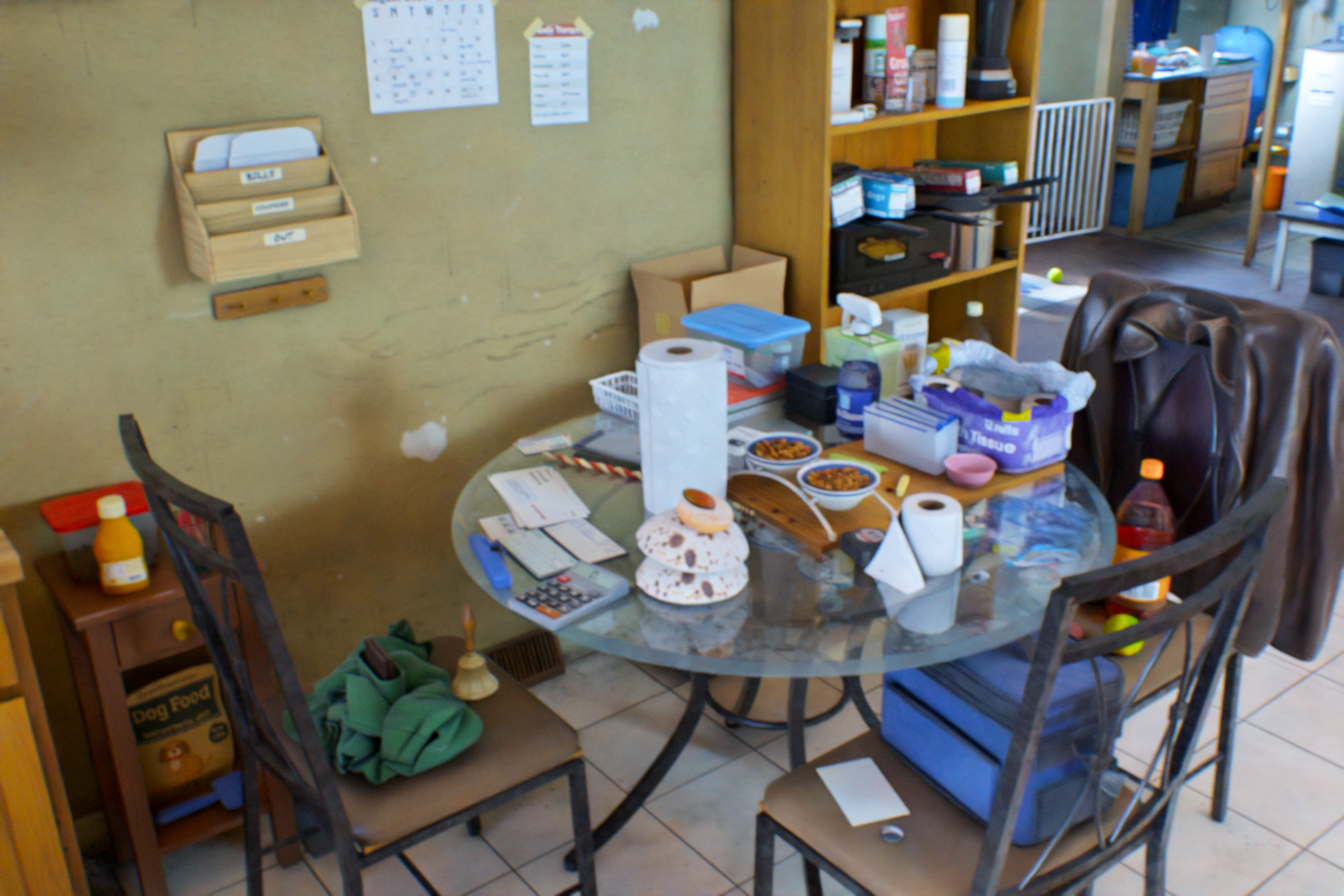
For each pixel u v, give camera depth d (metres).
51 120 2.133
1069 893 1.789
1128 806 1.703
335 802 1.814
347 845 1.848
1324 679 3.024
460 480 2.839
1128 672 2.210
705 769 2.757
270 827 2.611
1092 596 1.380
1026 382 2.411
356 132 2.462
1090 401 2.530
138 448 1.786
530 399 2.892
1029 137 3.202
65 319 2.237
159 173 2.263
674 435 2.125
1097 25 6.828
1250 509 1.526
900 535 1.961
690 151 2.967
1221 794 2.525
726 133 3.017
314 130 2.403
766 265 2.894
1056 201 7.310
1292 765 2.725
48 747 1.960
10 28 2.059
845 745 2.038
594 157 2.810
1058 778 1.780
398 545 2.789
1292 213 5.937
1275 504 1.576
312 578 2.682
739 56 2.934
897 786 1.936
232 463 2.501
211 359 2.416
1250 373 2.274
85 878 2.060
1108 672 1.792
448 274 2.673
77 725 2.462
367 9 2.406
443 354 2.720
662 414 2.118
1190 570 2.566
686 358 2.101
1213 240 6.998
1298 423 2.214
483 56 2.578
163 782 2.439
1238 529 1.490
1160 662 2.241
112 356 2.304
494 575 1.967
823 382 2.551
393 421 2.693
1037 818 1.772
